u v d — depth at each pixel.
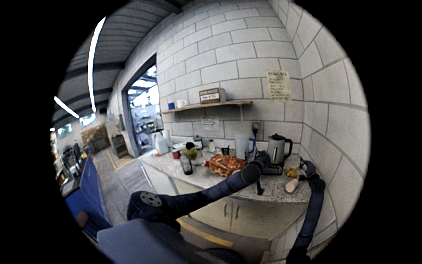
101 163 2.504
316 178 0.237
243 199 0.461
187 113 1.191
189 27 0.724
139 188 1.587
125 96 2.391
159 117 6.473
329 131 0.262
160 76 1.202
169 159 0.955
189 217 1.030
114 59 1.241
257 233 0.569
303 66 0.404
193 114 1.156
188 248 0.101
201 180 0.635
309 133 0.519
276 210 0.405
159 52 1.058
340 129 0.167
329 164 0.236
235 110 0.920
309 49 0.218
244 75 0.759
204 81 0.952
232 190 0.334
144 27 0.765
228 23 0.554
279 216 0.406
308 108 0.510
